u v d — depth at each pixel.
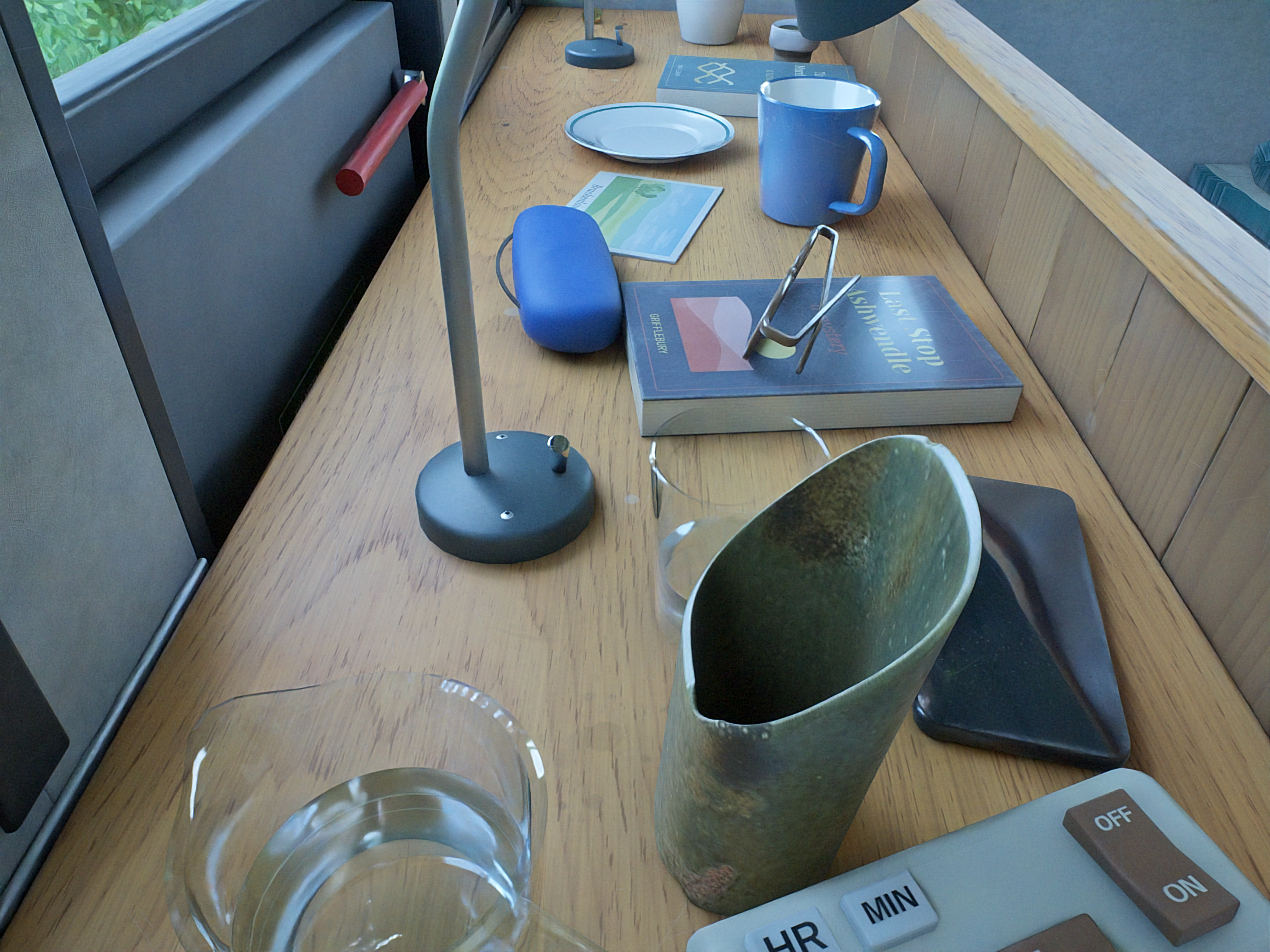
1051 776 0.311
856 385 0.462
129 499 0.332
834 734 0.202
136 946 0.259
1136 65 1.321
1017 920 0.205
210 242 0.451
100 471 0.314
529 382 0.501
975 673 0.335
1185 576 0.384
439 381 0.499
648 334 0.498
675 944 0.263
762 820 0.230
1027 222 0.554
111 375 0.319
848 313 0.524
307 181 0.577
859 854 0.287
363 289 0.697
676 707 0.249
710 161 0.791
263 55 0.577
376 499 0.418
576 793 0.301
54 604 0.291
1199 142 1.386
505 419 0.472
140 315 0.390
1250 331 0.329
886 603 0.237
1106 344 0.455
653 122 0.848
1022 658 0.341
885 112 0.896
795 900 0.210
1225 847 0.292
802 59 1.022
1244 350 0.332
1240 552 0.349
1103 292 0.459
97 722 0.317
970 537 0.190
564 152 0.799
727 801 0.230
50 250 0.284
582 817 0.294
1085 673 0.336
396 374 0.503
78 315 0.299
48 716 0.285
